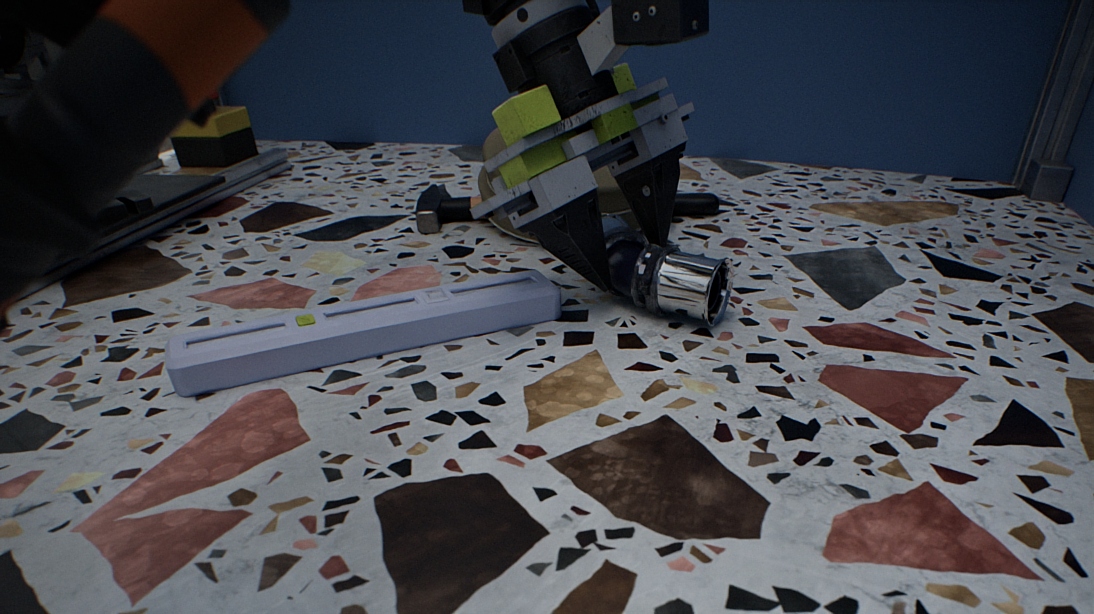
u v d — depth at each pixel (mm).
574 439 358
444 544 296
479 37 798
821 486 332
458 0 776
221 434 358
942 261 581
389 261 552
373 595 273
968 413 388
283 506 313
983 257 594
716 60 778
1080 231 668
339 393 391
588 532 303
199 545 293
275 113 887
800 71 772
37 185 106
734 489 328
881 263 571
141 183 645
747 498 323
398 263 549
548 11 380
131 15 105
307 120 888
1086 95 708
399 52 821
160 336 447
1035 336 471
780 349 441
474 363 419
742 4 739
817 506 320
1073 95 711
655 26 361
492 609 268
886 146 807
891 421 379
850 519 313
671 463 343
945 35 726
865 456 352
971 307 506
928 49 737
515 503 317
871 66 757
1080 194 709
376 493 322
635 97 420
